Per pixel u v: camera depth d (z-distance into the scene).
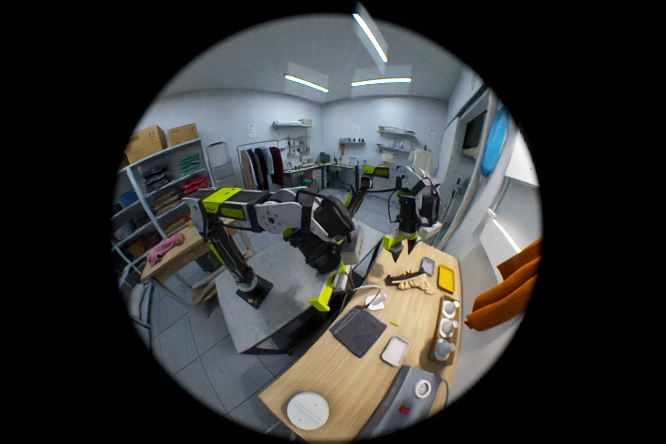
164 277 0.437
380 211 2.678
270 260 0.633
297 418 0.085
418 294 0.394
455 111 0.787
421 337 0.257
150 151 0.499
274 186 2.981
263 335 0.329
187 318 0.714
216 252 0.276
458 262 0.485
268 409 0.290
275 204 0.168
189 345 0.499
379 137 2.492
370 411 0.105
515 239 0.137
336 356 0.253
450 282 0.399
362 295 0.425
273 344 0.775
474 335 0.154
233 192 0.209
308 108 2.539
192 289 0.855
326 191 3.612
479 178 0.412
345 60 0.823
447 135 1.155
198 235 0.691
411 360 0.205
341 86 1.655
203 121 1.076
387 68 0.844
